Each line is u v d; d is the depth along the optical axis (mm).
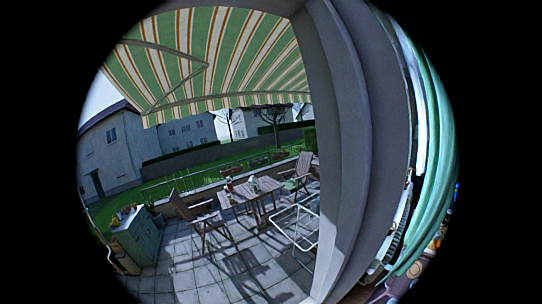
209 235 2103
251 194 2065
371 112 244
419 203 375
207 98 1405
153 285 809
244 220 2474
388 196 247
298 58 1061
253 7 224
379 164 261
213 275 1260
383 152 244
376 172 273
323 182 465
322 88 346
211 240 1971
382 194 264
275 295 954
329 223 481
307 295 881
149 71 569
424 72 175
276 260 1471
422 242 203
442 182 156
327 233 503
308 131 4515
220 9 349
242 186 2462
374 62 180
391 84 170
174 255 1543
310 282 1040
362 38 166
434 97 184
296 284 1059
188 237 2039
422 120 793
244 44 736
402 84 146
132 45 250
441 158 171
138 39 246
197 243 1889
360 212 296
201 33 491
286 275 1212
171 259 1441
